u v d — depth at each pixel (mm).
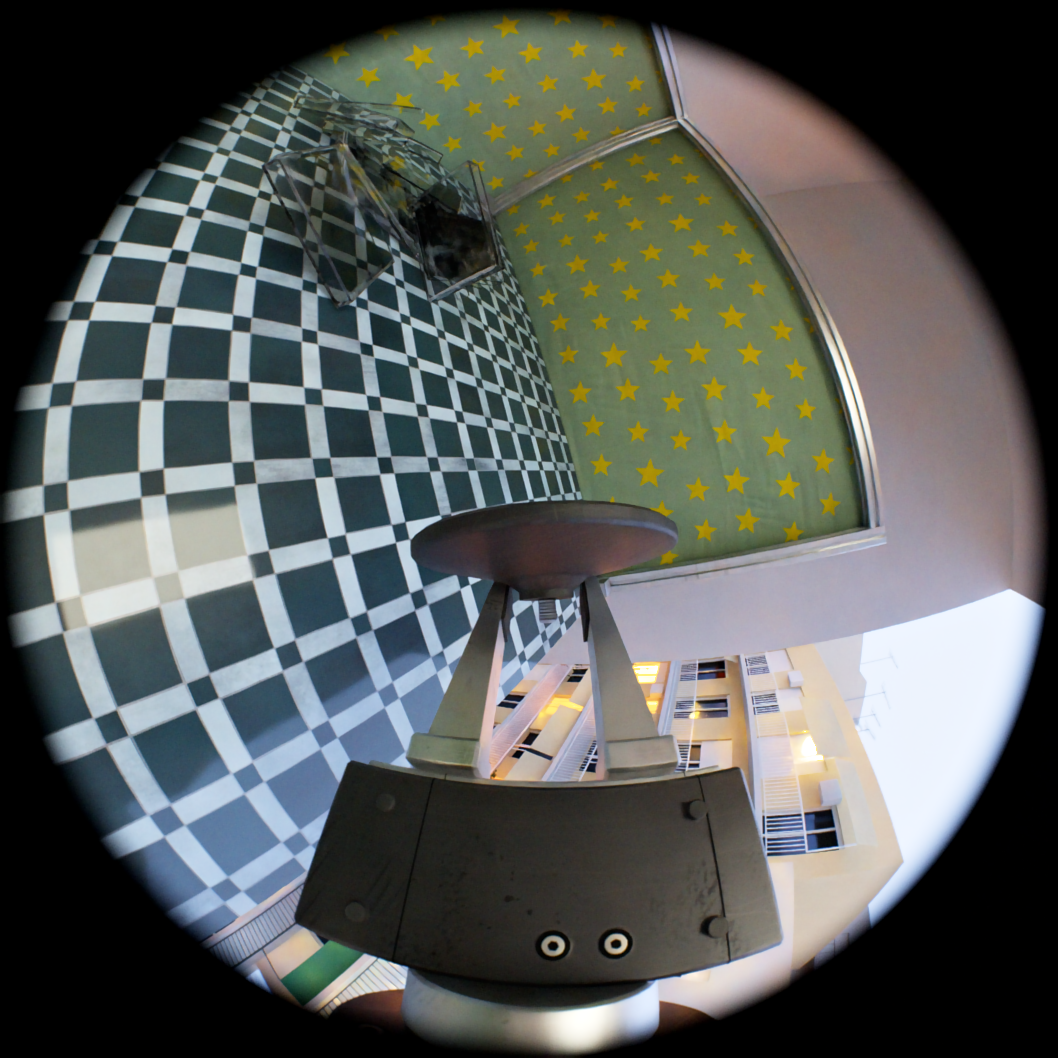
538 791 75
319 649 222
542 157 558
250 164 142
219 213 136
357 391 297
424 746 91
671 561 719
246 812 125
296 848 140
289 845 137
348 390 287
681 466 671
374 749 235
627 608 1411
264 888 101
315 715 202
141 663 103
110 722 72
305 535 232
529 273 750
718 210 465
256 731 158
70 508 74
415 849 58
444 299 456
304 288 239
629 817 65
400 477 334
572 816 67
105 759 59
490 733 114
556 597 149
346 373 286
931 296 425
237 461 187
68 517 72
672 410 657
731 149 490
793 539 564
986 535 473
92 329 70
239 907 76
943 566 626
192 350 148
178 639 130
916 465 662
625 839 59
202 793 106
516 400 605
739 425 588
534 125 439
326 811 176
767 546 595
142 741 86
